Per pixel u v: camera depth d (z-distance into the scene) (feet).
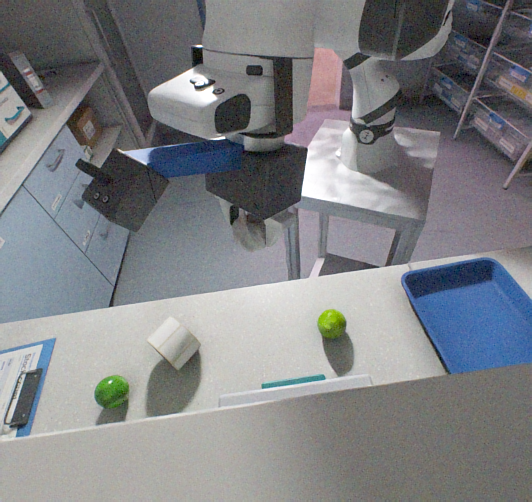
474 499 0.218
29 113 4.605
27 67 4.530
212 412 0.273
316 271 5.242
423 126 8.831
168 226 7.102
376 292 2.096
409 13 0.723
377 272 2.203
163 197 7.849
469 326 1.867
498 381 0.266
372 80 2.332
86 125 6.438
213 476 0.242
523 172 7.103
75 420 1.749
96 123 6.835
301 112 0.798
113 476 0.249
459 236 6.051
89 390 1.853
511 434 0.241
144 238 6.918
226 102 0.641
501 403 0.255
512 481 0.223
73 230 4.682
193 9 7.664
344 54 2.288
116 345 2.031
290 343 1.920
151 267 6.326
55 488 0.248
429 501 0.220
